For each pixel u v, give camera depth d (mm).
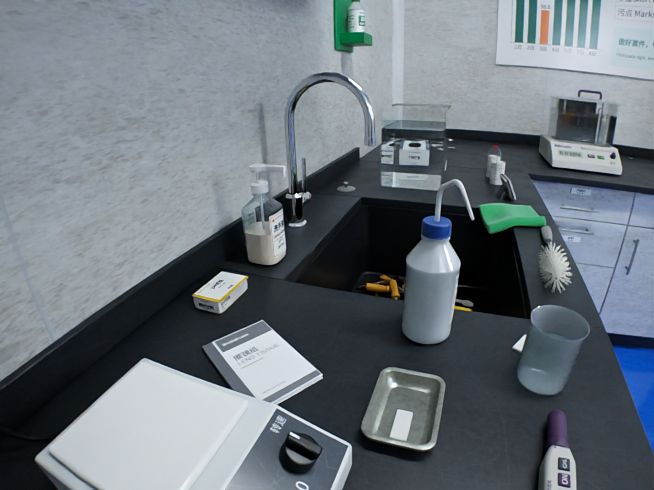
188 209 646
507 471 308
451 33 1907
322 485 270
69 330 432
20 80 324
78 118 409
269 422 305
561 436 312
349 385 430
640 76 1612
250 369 449
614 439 319
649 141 1732
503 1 1725
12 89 318
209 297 570
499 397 397
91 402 390
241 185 799
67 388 407
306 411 395
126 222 515
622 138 1789
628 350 1552
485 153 1722
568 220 1415
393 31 1982
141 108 508
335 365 463
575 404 372
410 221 1083
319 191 1173
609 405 361
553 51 1742
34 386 363
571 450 317
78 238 437
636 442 310
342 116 1361
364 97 724
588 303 554
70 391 403
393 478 315
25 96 334
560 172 1385
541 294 590
